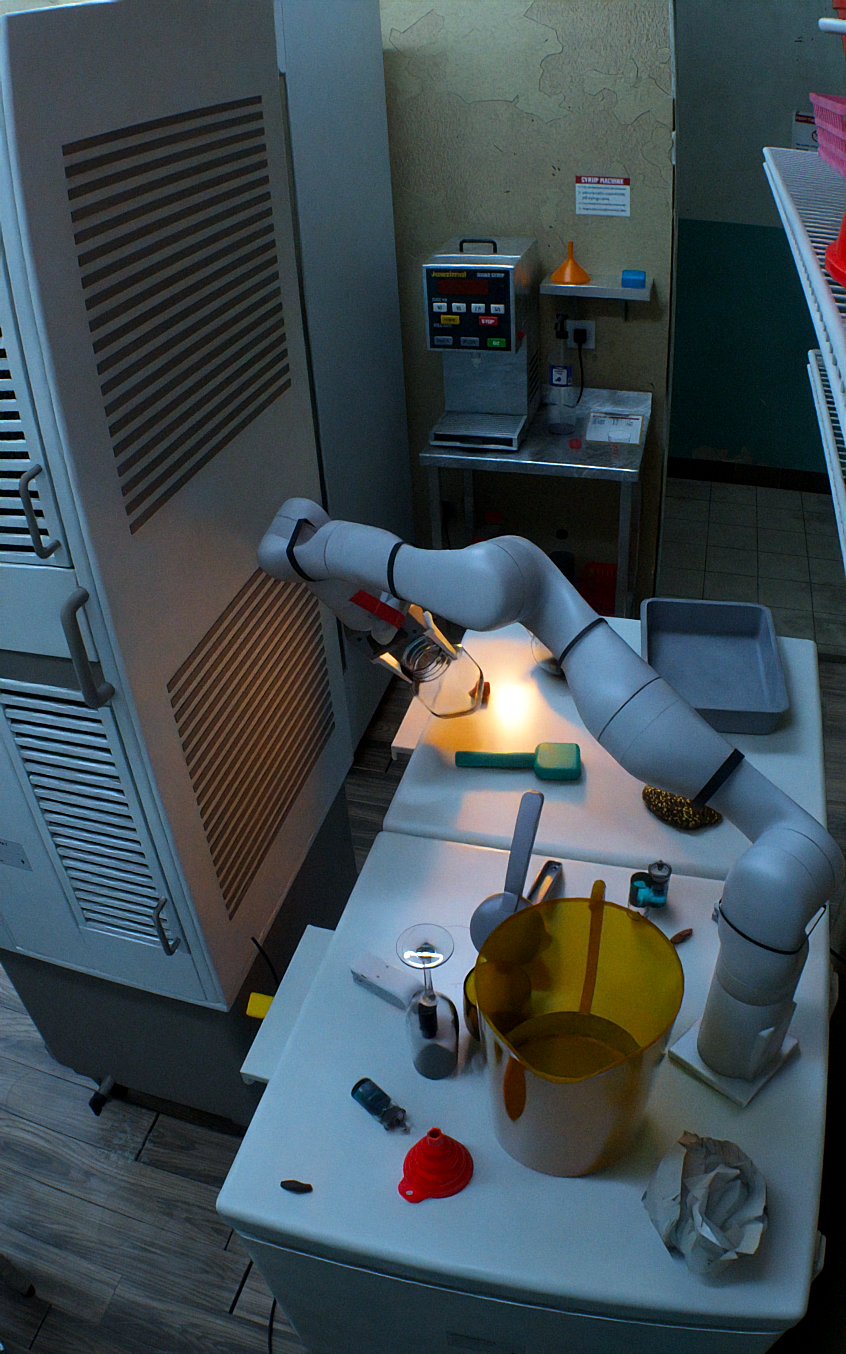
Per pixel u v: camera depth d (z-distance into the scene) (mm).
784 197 903
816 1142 979
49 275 877
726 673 1678
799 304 3695
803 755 1501
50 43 774
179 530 1212
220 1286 1650
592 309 2729
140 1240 1727
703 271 3736
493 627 1023
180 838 1307
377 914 1301
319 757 1800
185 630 1260
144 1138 1927
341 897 2047
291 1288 1082
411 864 1371
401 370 2798
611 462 2560
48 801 1333
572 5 2216
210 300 1193
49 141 823
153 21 928
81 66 834
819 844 892
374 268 2468
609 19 2216
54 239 872
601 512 3101
